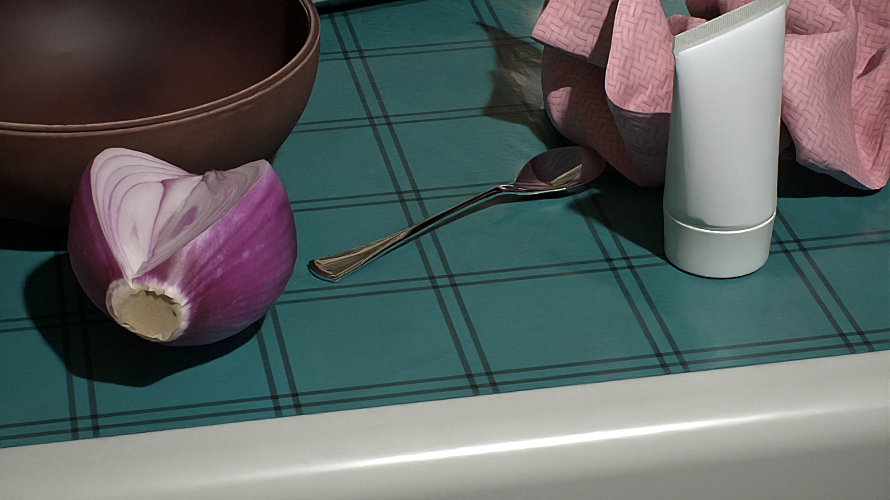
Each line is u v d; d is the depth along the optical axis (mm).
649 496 675
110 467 647
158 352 698
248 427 664
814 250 755
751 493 683
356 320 715
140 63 844
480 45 900
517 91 863
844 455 683
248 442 657
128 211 674
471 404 675
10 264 746
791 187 795
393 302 725
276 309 721
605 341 704
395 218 774
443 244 758
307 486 651
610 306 723
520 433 665
